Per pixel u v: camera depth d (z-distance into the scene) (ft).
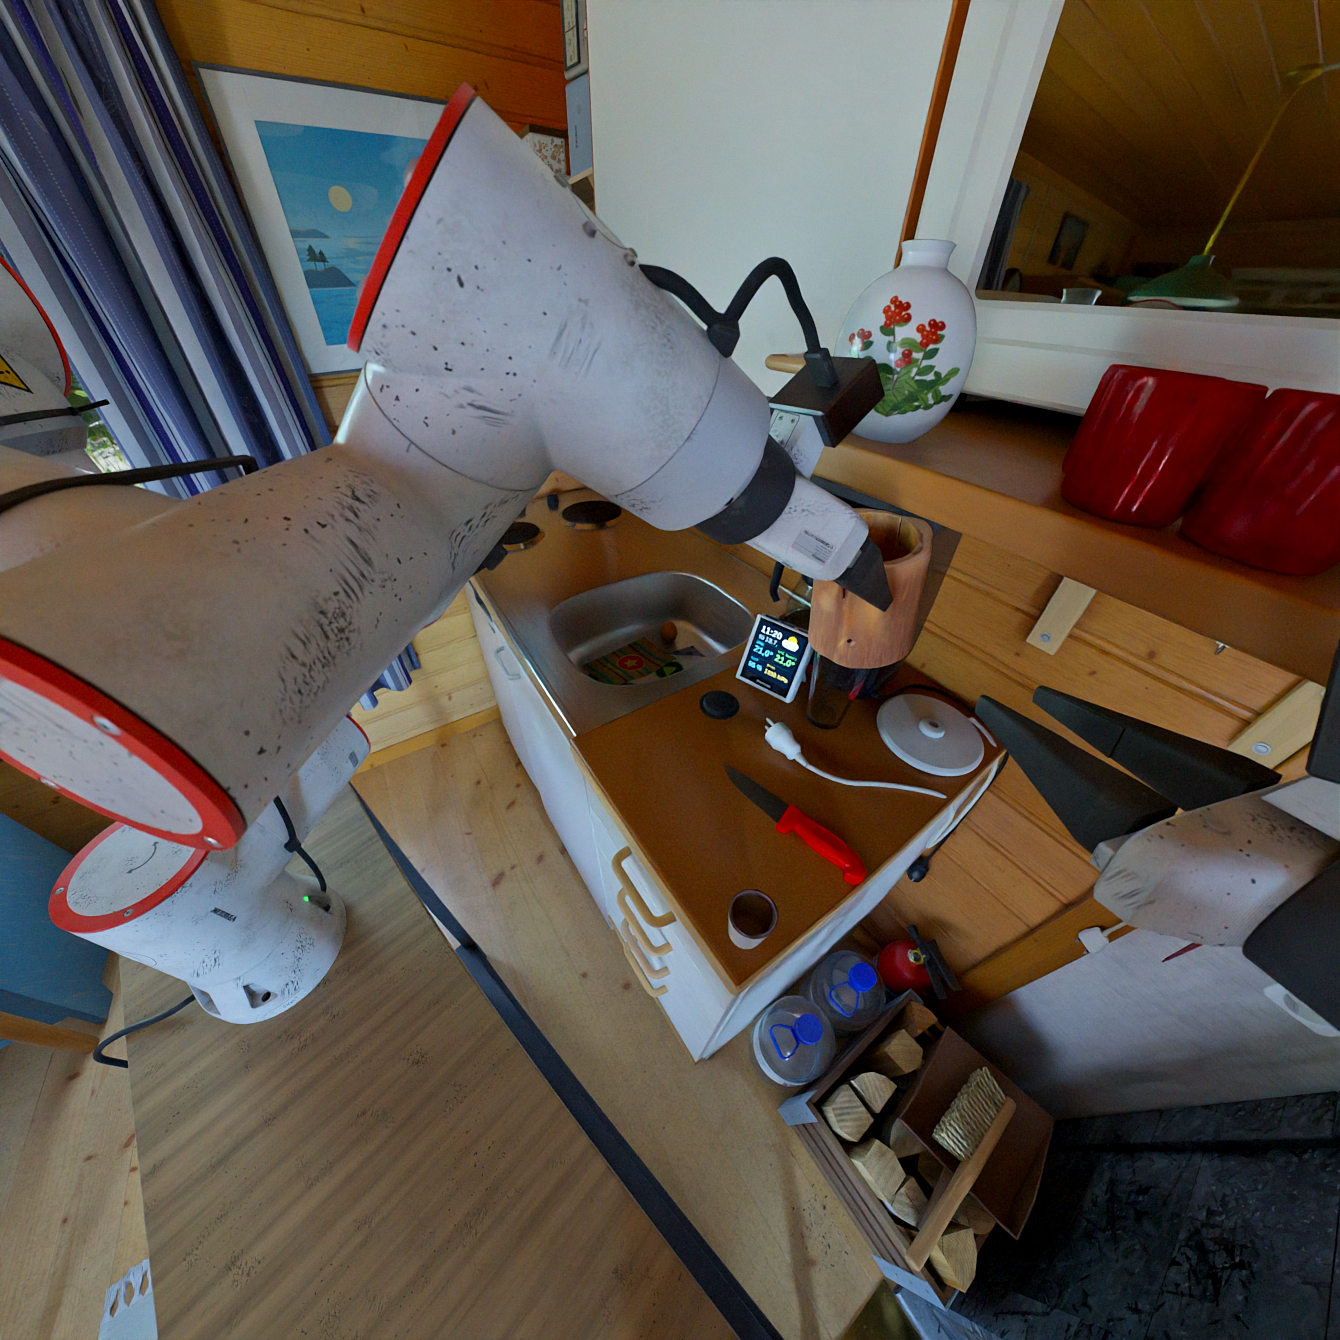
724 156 1.416
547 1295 0.887
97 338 2.355
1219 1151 1.690
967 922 2.918
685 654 3.525
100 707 0.232
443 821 4.995
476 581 3.469
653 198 1.763
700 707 2.324
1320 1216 1.251
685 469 0.548
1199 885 0.369
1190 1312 1.323
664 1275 0.916
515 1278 0.905
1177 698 1.630
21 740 0.281
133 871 0.994
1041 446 0.963
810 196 1.237
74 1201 2.471
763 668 2.470
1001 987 2.719
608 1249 0.948
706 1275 2.157
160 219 2.222
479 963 3.445
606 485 0.575
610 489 0.584
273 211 2.624
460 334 0.375
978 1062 2.503
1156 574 0.523
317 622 0.370
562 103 3.136
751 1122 3.011
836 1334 2.219
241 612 0.315
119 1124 2.784
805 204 1.260
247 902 1.162
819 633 1.146
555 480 4.957
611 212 2.020
